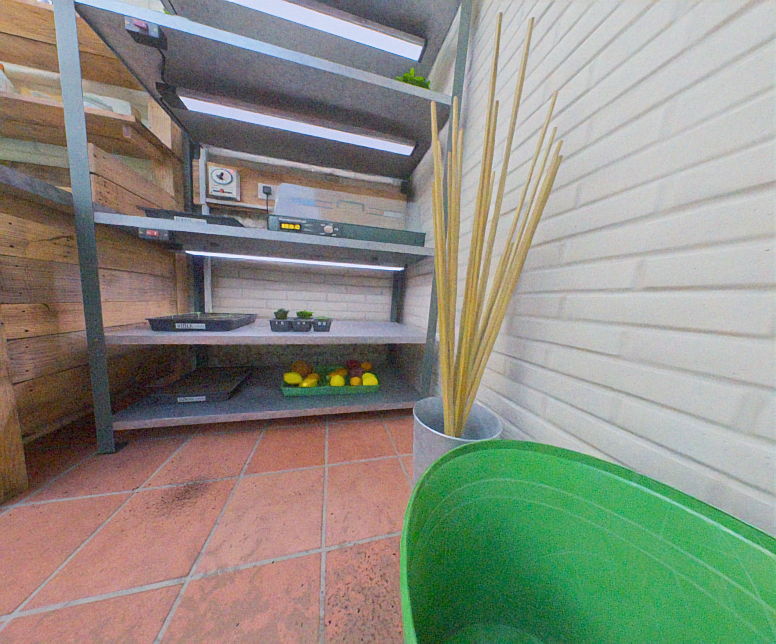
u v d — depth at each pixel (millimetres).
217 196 940
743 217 223
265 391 833
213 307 1060
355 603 330
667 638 224
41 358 509
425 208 1001
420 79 723
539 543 296
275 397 788
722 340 232
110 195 642
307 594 338
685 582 218
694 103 258
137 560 371
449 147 696
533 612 301
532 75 475
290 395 795
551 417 404
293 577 358
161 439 675
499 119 568
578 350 367
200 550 390
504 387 512
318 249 829
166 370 964
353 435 736
